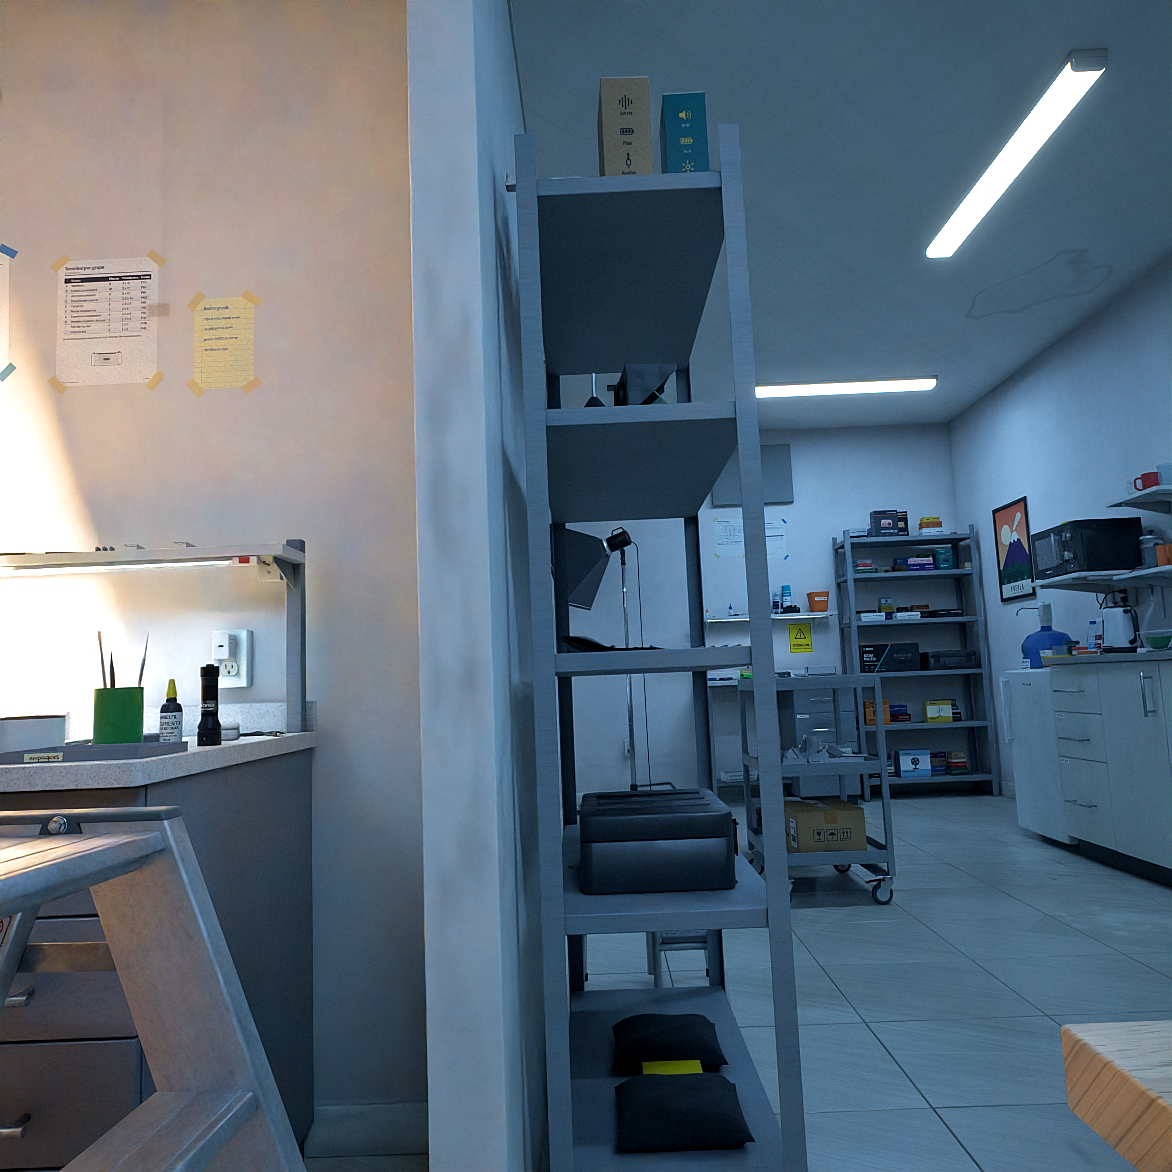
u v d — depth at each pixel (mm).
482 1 1476
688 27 2531
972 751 6383
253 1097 775
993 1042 2089
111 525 1856
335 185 1937
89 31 1988
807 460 6690
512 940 1315
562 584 2329
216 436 1875
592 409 1463
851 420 6549
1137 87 2879
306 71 1969
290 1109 1572
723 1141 1422
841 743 3995
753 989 2510
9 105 1970
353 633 1822
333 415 1877
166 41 1982
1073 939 2843
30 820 822
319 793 1786
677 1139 1427
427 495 1241
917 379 5615
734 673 6476
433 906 1177
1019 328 4897
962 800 5915
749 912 1367
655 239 1674
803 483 6670
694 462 1745
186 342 1900
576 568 5948
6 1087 1071
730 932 3080
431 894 1179
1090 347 4782
